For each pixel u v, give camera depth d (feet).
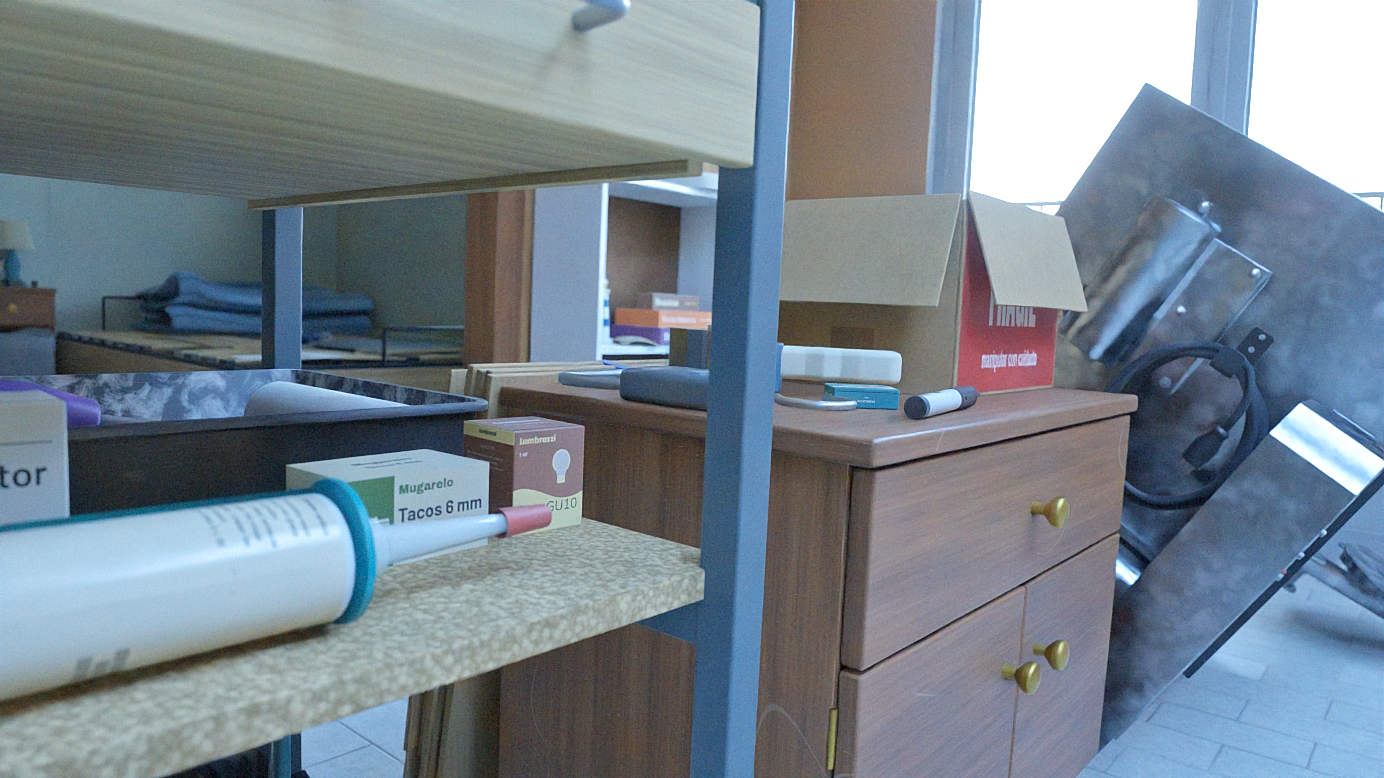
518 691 2.569
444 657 1.148
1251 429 3.315
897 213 2.800
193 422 1.501
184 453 1.519
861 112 9.517
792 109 10.034
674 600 1.483
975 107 8.923
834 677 1.892
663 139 1.231
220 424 1.534
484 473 1.611
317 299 14.236
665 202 8.404
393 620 1.229
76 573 0.900
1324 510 3.037
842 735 1.891
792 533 1.945
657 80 1.211
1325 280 3.366
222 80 0.993
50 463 1.106
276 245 2.493
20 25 0.794
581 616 1.326
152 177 1.943
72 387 2.123
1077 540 2.865
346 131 1.291
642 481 2.223
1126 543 3.857
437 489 1.532
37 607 0.865
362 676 1.061
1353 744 4.071
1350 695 4.634
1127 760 3.869
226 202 14.969
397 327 10.275
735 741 1.534
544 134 1.255
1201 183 3.631
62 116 1.242
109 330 13.819
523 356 7.508
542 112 1.071
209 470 1.557
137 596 0.933
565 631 1.304
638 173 1.497
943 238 2.678
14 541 0.894
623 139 1.193
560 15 1.077
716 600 1.522
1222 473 3.364
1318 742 4.085
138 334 12.732
